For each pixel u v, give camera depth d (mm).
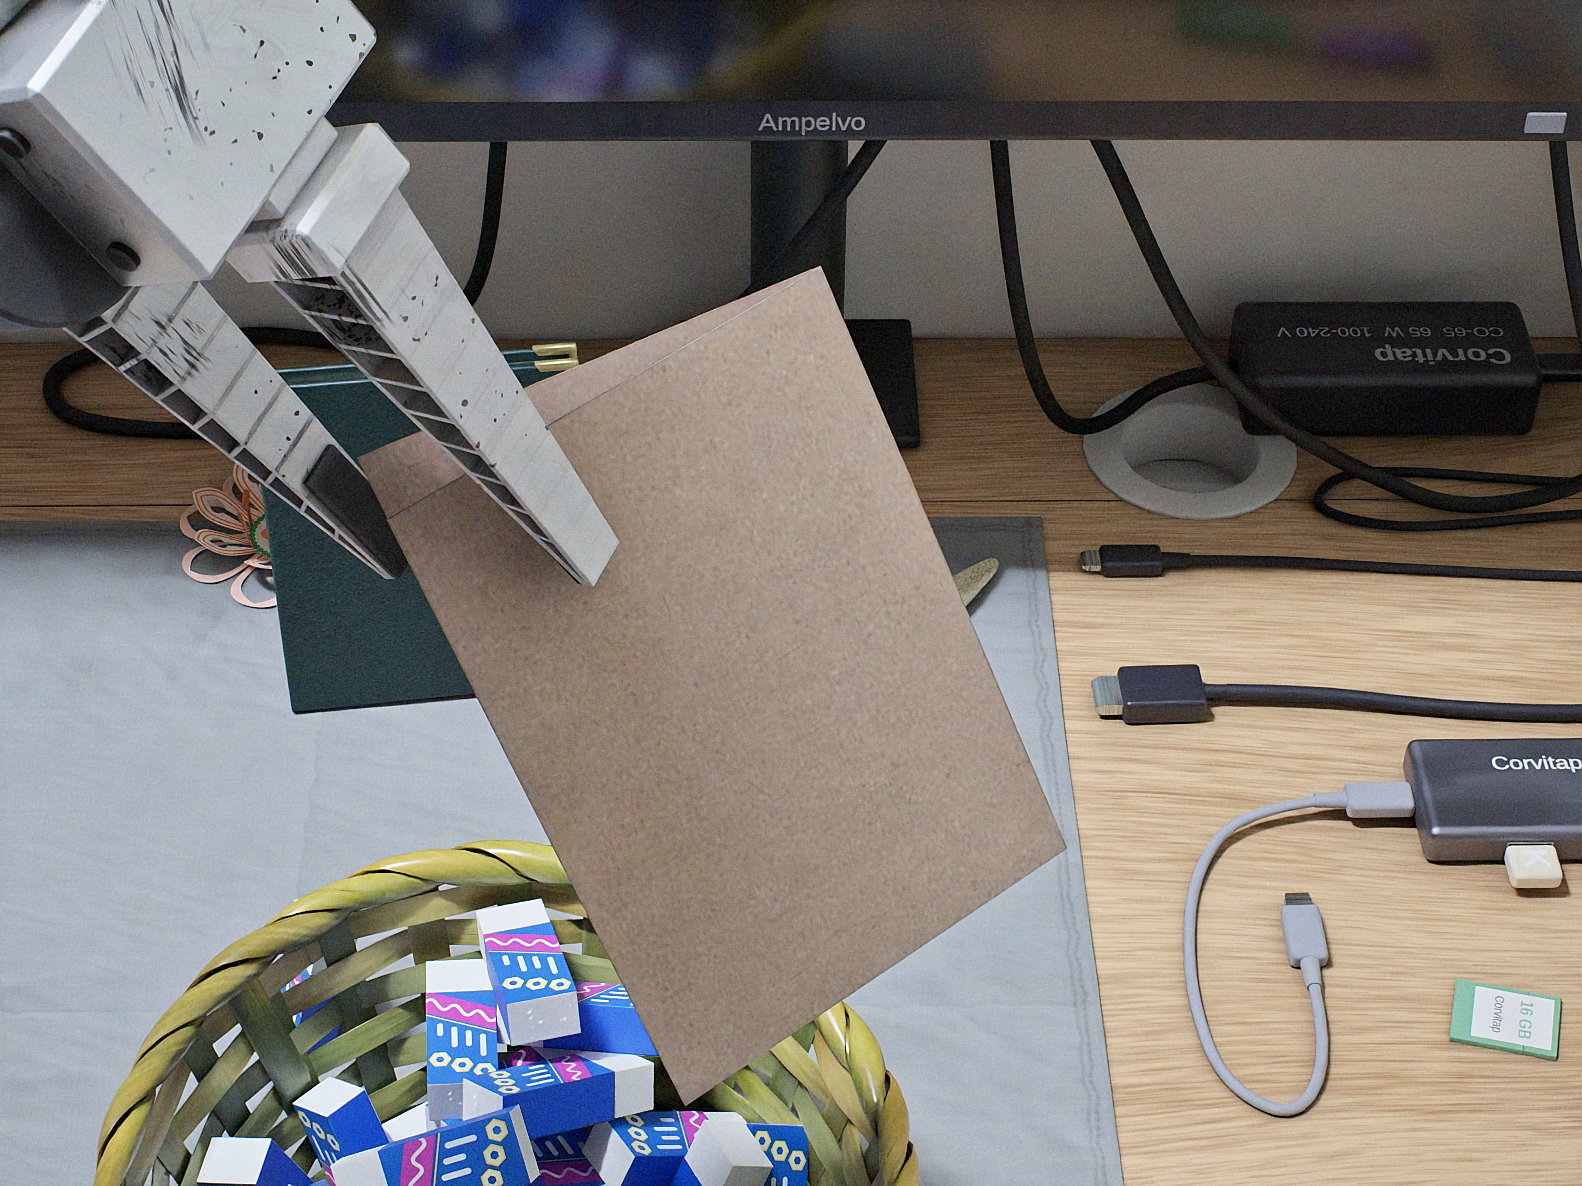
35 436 1099
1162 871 942
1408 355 1094
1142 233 986
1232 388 1034
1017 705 996
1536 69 874
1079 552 1056
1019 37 863
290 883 933
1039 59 868
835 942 645
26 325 503
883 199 1111
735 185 1106
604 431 595
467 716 990
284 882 933
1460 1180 854
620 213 1113
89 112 481
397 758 975
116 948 912
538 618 597
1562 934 924
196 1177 776
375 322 529
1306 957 908
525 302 1140
